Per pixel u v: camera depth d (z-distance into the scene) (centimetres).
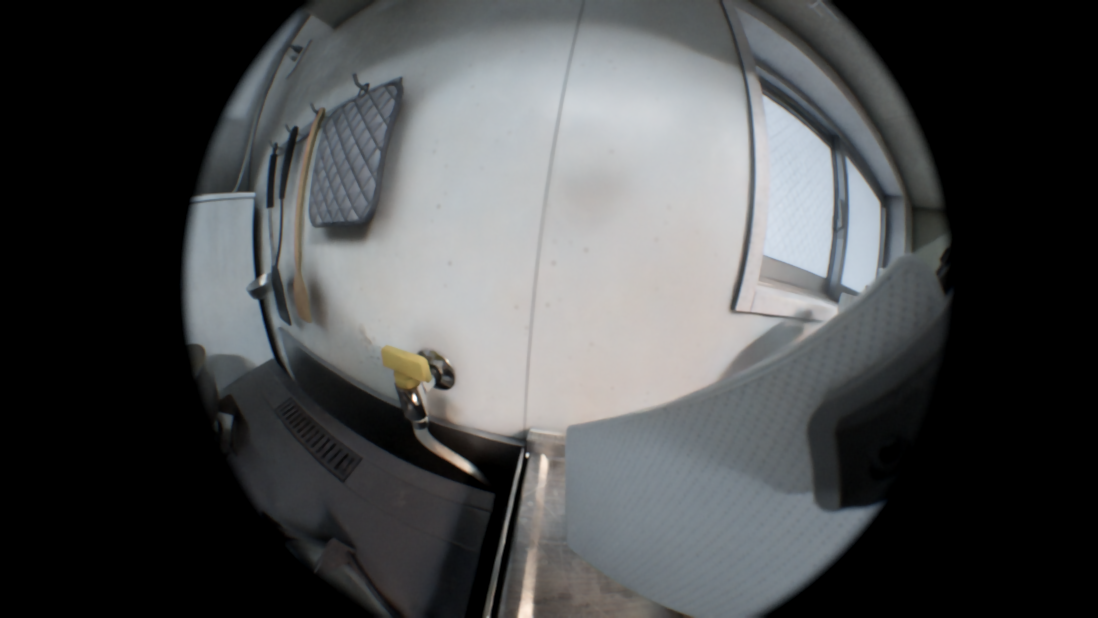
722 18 9.6
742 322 18.1
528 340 18.8
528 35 12.5
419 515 11.2
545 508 13.9
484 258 17.4
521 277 17.6
